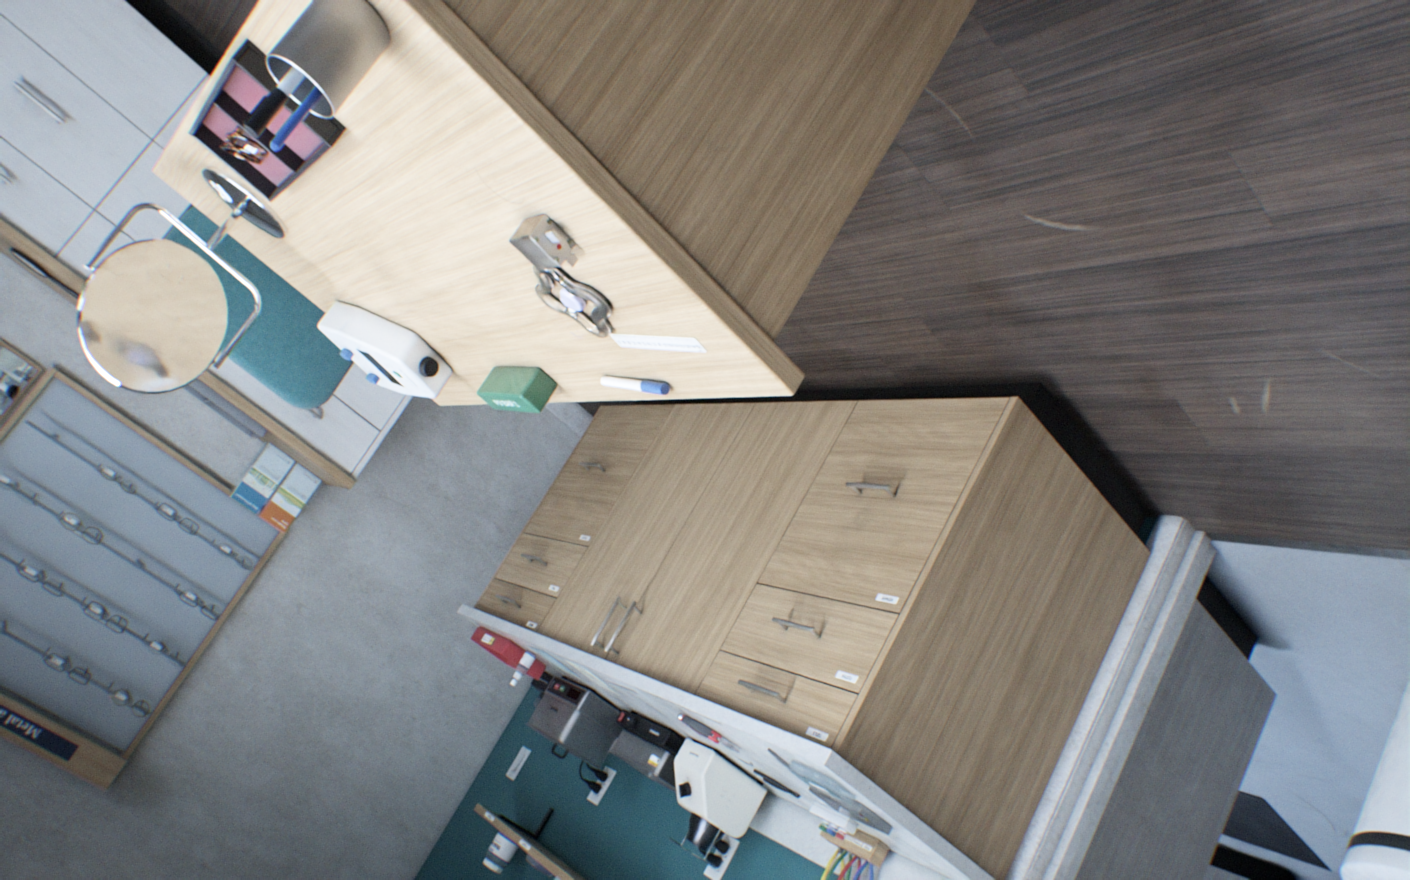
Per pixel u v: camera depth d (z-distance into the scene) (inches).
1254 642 111.28
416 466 157.36
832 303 101.80
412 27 37.51
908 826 83.91
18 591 131.04
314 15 37.16
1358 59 54.05
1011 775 91.02
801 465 106.43
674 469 124.64
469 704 163.19
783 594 96.50
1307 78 56.40
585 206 41.68
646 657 106.23
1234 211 66.41
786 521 102.71
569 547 132.21
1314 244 65.20
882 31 48.83
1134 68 61.66
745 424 118.99
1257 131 60.73
